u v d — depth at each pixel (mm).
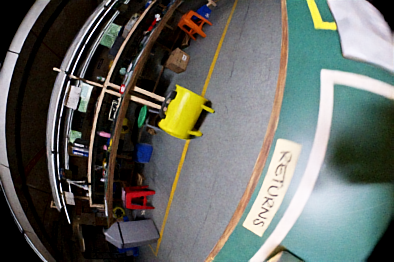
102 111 1719
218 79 1285
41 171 1588
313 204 66
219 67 1318
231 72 1173
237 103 1047
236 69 1135
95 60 4411
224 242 111
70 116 1632
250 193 112
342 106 65
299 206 75
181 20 1540
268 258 70
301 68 98
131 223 1351
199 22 1741
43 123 1813
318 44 82
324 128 76
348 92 60
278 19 847
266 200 98
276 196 93
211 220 931
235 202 838
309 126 87
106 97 1719
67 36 1598
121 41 1540
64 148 1502
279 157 102
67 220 2182
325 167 69
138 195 1538
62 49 1704
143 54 1267
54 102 844
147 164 2122
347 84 60
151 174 1925
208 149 1164
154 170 1869
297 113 97
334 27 61
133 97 1374
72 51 848
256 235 91
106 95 1712
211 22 1751
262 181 107
